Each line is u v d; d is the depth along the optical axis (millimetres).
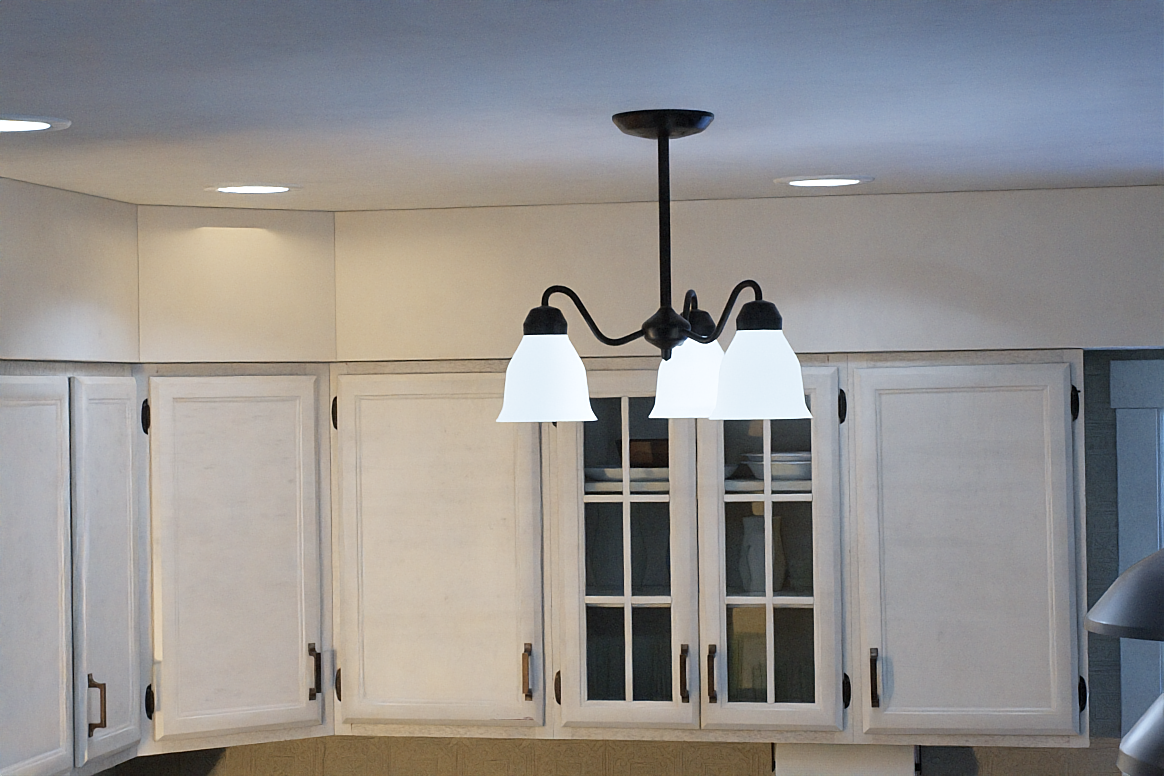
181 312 4410
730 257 4434
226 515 4480
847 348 4387
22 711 3858
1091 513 4614
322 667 4609
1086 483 4616
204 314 4437
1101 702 4609
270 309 4516
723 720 4438
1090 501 4615
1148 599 2380
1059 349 4450
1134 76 2768
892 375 4373
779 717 4416
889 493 4381
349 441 4595
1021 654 4329
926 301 4357
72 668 4096
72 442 4096
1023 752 4640
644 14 2260
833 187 4227
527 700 4515
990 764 4653
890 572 4380
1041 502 4322
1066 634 4305
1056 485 4310
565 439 4504
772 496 4424
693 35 2398
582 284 4494
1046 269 4311
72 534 4096
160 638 4395
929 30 2388
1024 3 2229
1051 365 4319
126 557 4313
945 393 4359
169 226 4398
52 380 3990
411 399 4575
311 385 4580
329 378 4629
